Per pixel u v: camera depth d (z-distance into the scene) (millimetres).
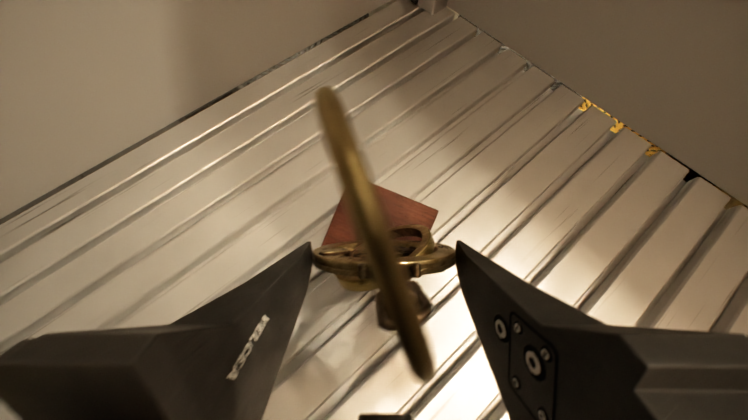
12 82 202
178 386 55
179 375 55
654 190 263
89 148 264
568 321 70
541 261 239
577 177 269
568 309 74
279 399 201
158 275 237
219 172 275
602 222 251
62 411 51
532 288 84
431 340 215
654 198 260
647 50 243
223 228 252
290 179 271
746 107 219
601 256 239
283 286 97
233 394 73
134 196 266
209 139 291
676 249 241
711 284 229
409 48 355
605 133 303
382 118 299
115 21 214
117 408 51
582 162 289
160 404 51
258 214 258
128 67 240
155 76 258
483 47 340
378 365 216
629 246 255
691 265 240
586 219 265
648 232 252
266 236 249
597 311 222
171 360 53
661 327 217
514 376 81
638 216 253
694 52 222
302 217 256
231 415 72
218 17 257
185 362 57
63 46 206
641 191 263
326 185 268
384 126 296
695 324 218
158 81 262
